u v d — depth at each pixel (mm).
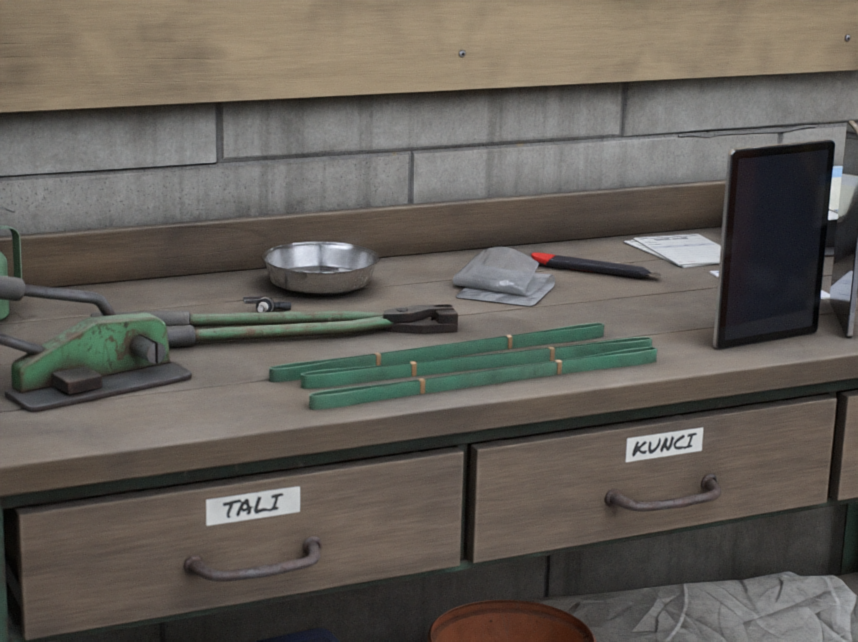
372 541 1845
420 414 1818
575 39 2417
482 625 2345
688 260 2414
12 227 2101
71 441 1707
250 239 2311
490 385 1901
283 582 1814
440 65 2342
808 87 2648
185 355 1972
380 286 2267
